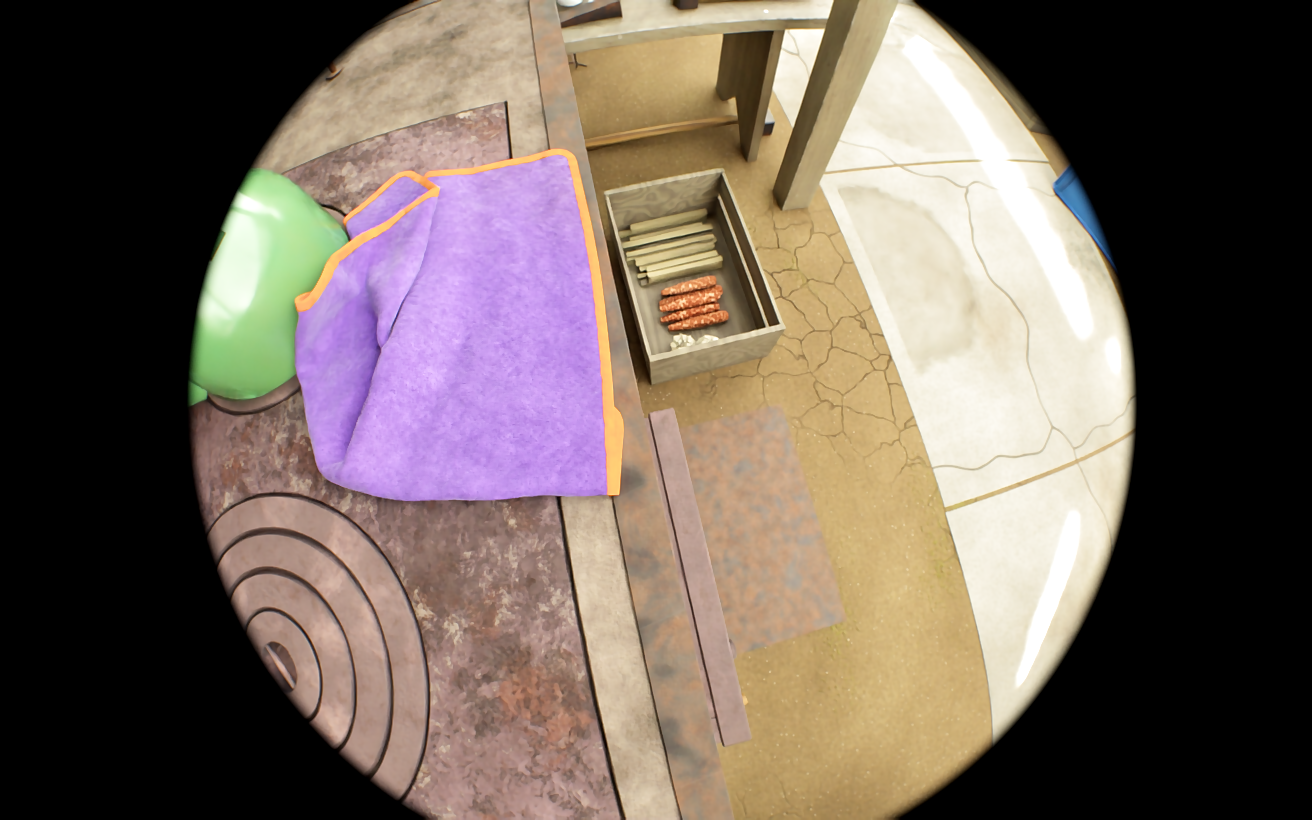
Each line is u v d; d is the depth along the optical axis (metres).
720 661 0.328
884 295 1.135
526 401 0.301
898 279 1.149
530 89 0.396
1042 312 1.129
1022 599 0.917
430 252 0.329
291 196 0.273
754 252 0.979
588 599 0.272
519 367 0.311
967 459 1.013
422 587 0.272
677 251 1.117
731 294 1.126
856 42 0.709
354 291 0.316
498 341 0.317
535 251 0.339
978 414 1.045
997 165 1.284
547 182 0.358
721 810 0.234
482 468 0.288
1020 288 1.150
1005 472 1.003
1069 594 0.913
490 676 0.258
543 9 0.435
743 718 0.316
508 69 0.406
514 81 0.400
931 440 1.026
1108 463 1.004
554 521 0.285
